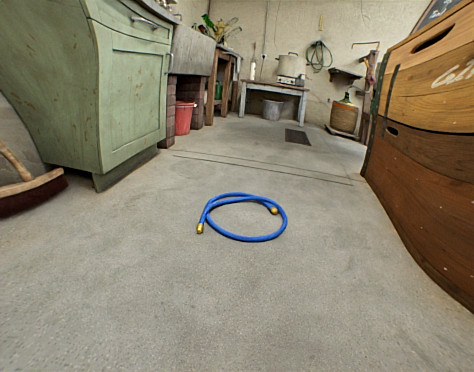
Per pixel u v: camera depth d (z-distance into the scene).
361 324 0.386
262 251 0.639
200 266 0.565
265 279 0.541
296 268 0.580
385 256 0.607
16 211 0.604
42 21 0.543
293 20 2.282
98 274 0.467
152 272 0.521
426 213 0.564
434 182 0.550
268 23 2.382
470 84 0.524
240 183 1.029
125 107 0.825
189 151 1.365
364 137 2.332
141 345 0.324
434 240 0.518
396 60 0.826
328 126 2.616
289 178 1.130
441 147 0.544
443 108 0.563
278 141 1.770
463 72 0.548
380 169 1.012
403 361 0.333
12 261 0.451
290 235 0.715
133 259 0.549
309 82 2.700
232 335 0.383
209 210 0.811
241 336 0.382
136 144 0.976
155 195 0.868
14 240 0.511
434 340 0.373
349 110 2.230
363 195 1.032
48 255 0.475
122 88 0.760
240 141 1.657
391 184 0.862
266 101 2.581
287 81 2.329
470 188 0.461
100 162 0.754
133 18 0.640
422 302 0.441
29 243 0.504
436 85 0.604
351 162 1.524
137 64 0.795
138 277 0.496
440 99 0.579
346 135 2.349
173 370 0.292
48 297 0.376
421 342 0.364
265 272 0.564
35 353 0.305
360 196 1.018
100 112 0.666
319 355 0.329
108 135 0.754
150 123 1.070
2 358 0.306
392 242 0.676
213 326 0.401
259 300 0.478
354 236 0.718
